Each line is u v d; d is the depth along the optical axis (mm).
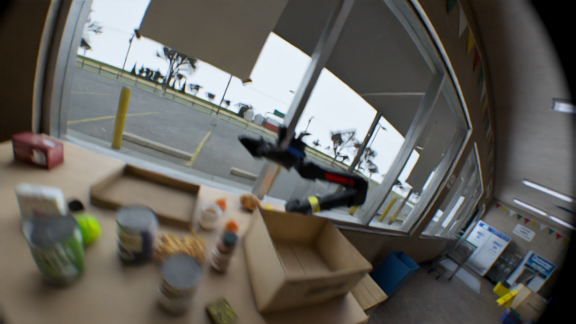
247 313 281
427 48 879
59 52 385
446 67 951
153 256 304
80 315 141
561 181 1156
